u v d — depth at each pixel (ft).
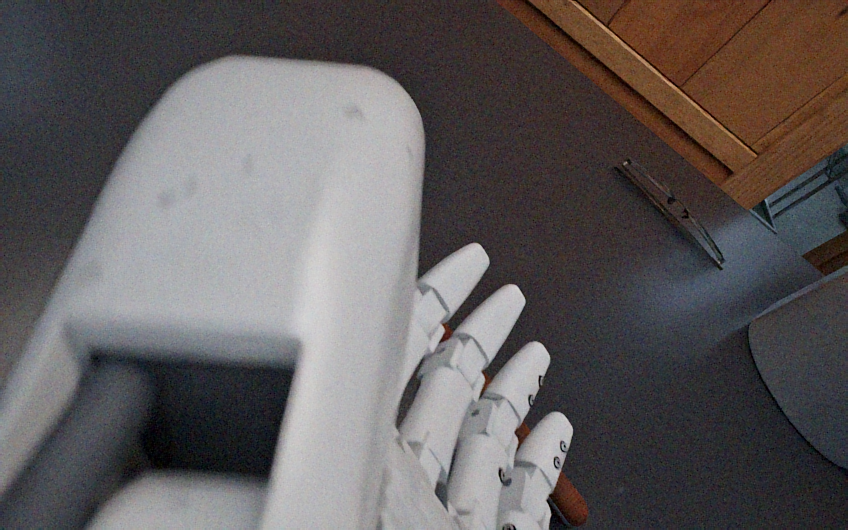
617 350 1.068
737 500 0.992
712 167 2.977
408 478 0.206
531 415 0.839
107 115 0.742
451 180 1.106
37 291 0.563
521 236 1.124
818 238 12.631
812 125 2.626
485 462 0.402
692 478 0.960
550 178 1.353
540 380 0.512
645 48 2.710
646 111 2.906
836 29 2.390
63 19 0.801
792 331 1.302
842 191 17.377
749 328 1.449
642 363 1.089
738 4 2.456
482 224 1.073
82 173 0.670
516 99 1.529
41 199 0.623
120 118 0.750
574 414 0.893
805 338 1.263
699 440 1.039
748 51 2.561
